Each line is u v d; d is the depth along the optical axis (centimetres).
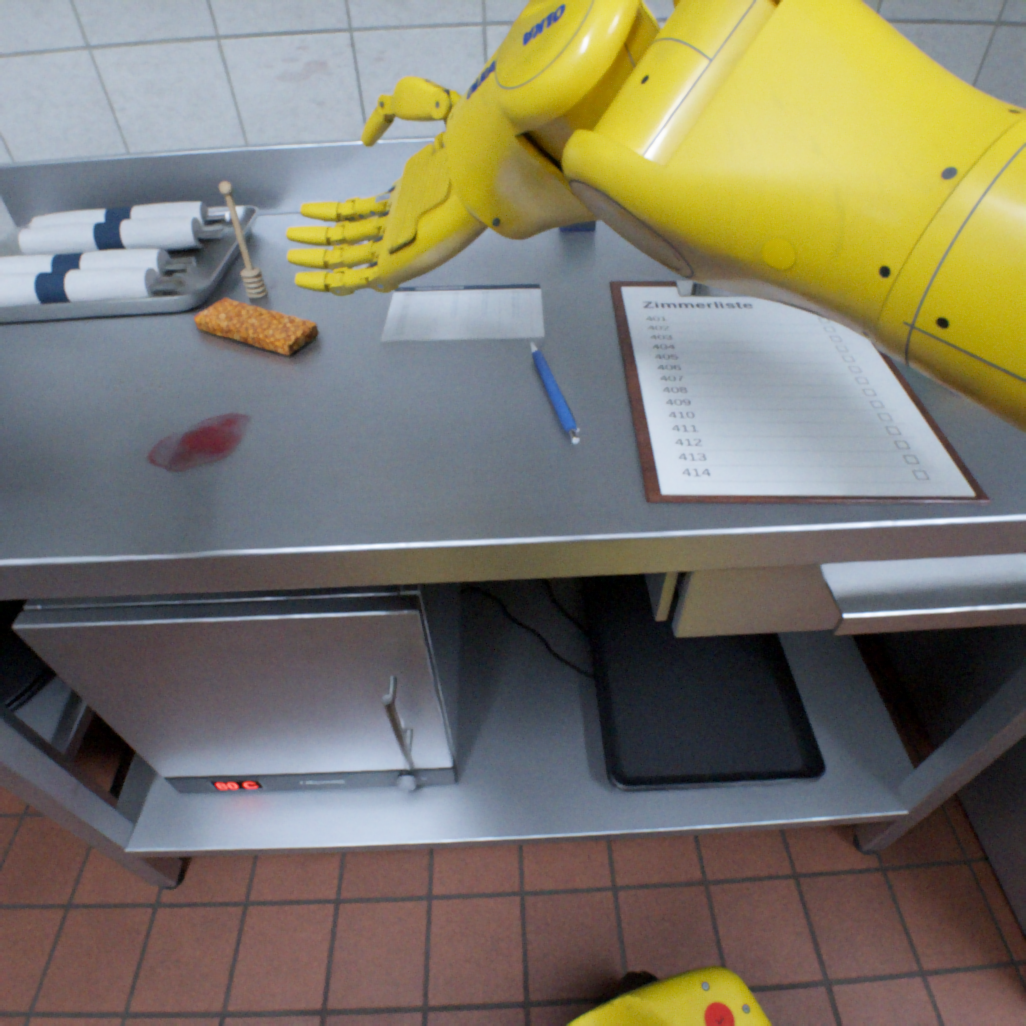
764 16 21.1
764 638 109.0
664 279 65.2
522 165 30.6
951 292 17.4
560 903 100.5
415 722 79.8
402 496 43.2
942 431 46.4
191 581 41.6
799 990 91.2
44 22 66.7
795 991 91.1
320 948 96.5
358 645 67.1
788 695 101.0
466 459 45.7
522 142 29.3
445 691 84.5
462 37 70.1
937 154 17.4
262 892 102.2
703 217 21.7
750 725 97.9
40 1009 90.5
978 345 17.5
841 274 19.9
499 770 96.0
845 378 51.2
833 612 51.5
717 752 94.8
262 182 78.1
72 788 78.3
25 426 49.9
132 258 63.2
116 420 50.1
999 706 71.8
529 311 60.6
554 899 100.9
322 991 92.5
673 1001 61.2
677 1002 61.1
